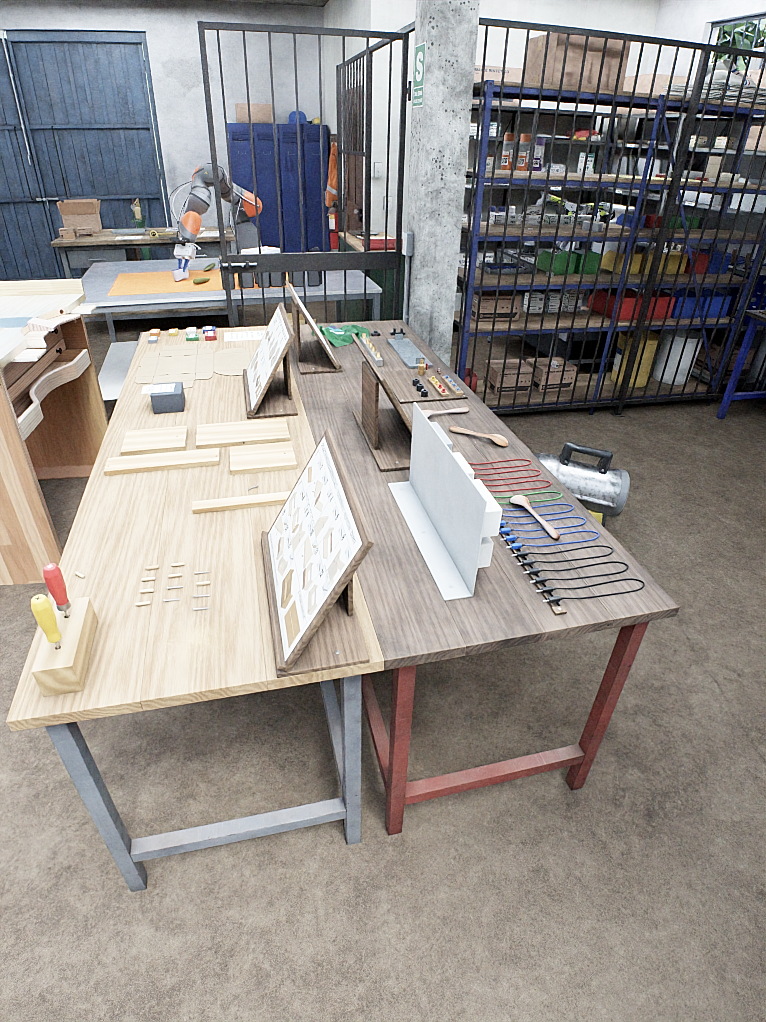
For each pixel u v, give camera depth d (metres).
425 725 1.919
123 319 5.390
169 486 1.675
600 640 2.264
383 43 3.318
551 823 1.644
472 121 5.130
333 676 1.134
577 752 1.632
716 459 3.598
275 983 1.302
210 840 1.404
